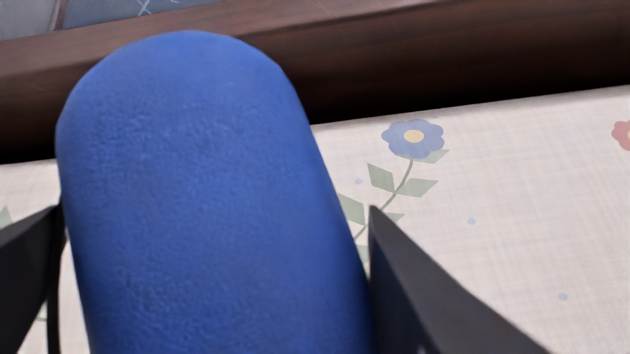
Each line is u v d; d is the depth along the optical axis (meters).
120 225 0.109
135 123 0.114
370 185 0.330
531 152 0.338
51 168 0.358
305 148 0.121
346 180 0.333
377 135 0.356
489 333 0.077
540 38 0.383
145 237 0.108
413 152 0.343
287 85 0.127
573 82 0.425
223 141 0.114
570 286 0.285
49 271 0.121
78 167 0.114
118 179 0.111
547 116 0.357
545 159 0.334
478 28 0.369
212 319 0.104
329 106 0.414
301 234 0.112
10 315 0.109
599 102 0.365
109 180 0.111
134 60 0.120
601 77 0.424
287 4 0.362
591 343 0.268
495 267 0.294
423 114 0.377
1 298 0.106
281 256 0.109
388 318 0.101
